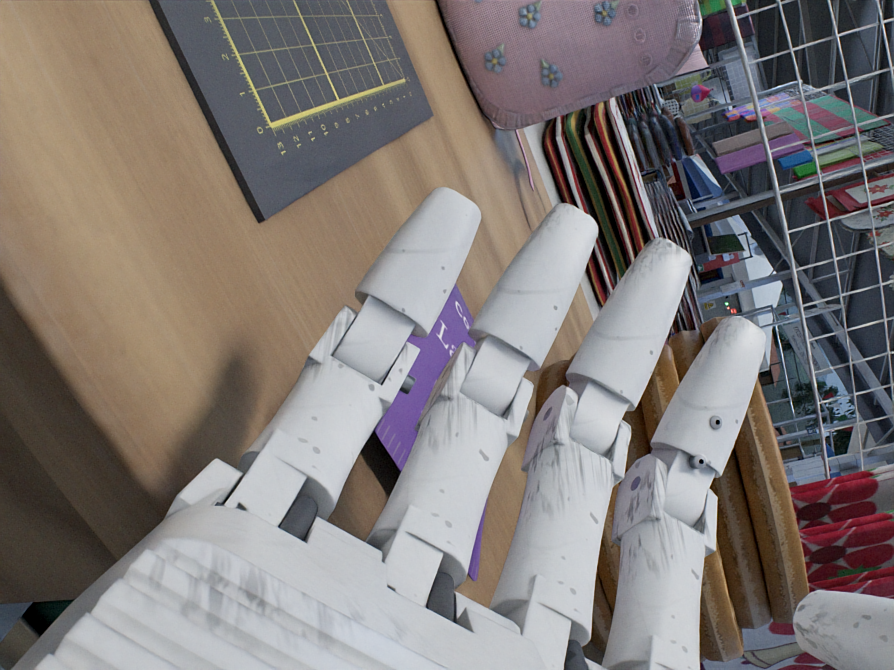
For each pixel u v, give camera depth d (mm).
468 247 107
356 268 192
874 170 3318
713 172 13005
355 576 63
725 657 291
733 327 118
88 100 109
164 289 117
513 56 378
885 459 4728
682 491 110
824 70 6571
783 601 286
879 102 5265
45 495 136
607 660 90
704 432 112
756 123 9817
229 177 145
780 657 698
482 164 375
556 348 429
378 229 214
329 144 191
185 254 125
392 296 101
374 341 100
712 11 6358
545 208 540
